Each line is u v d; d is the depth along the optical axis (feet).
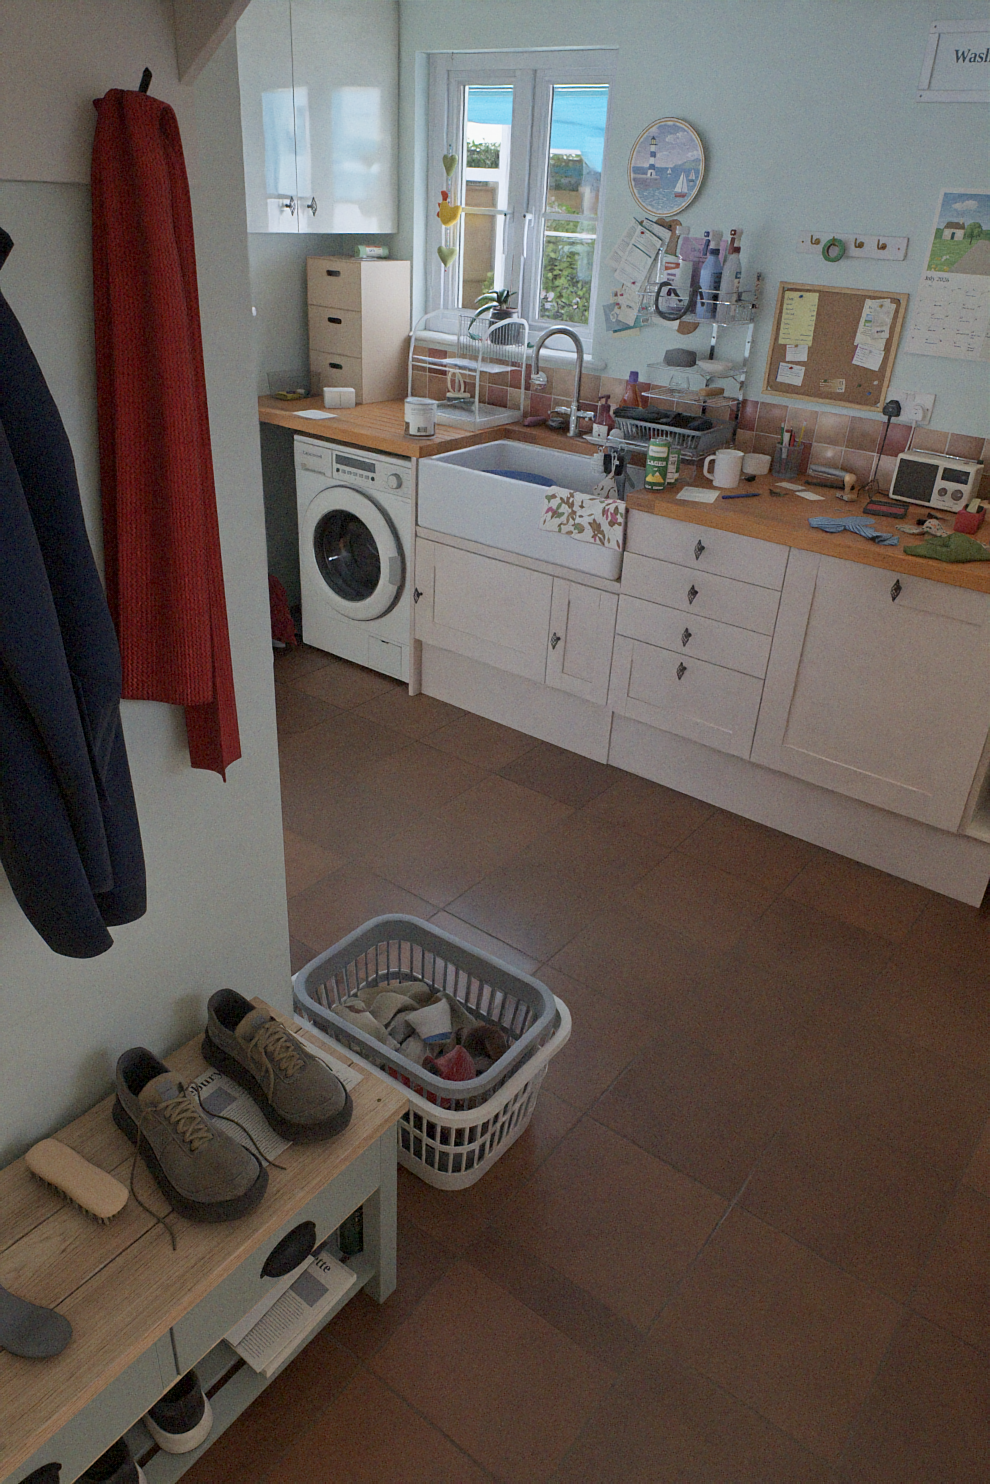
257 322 12.708
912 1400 5.445
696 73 10.038
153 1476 4.696
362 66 11.556
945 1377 5.561
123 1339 4.023
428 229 12.813
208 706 4.544
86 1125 4.909
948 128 8.951
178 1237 4.418
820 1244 6.235
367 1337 5.599
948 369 9.619
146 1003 5.183
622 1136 6.882
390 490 11.816
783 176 9.892
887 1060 7.609
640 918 8.958
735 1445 5.206
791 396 10.538
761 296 10.414
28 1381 3.867
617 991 8.124
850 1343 5.702
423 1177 6.454
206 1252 4.363
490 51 11.442
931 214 9.258
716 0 9.702
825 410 10.430
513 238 12.144
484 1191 6.449
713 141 10.166
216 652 4.513
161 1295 4.187
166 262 3.587
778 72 9.600
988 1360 5.655
